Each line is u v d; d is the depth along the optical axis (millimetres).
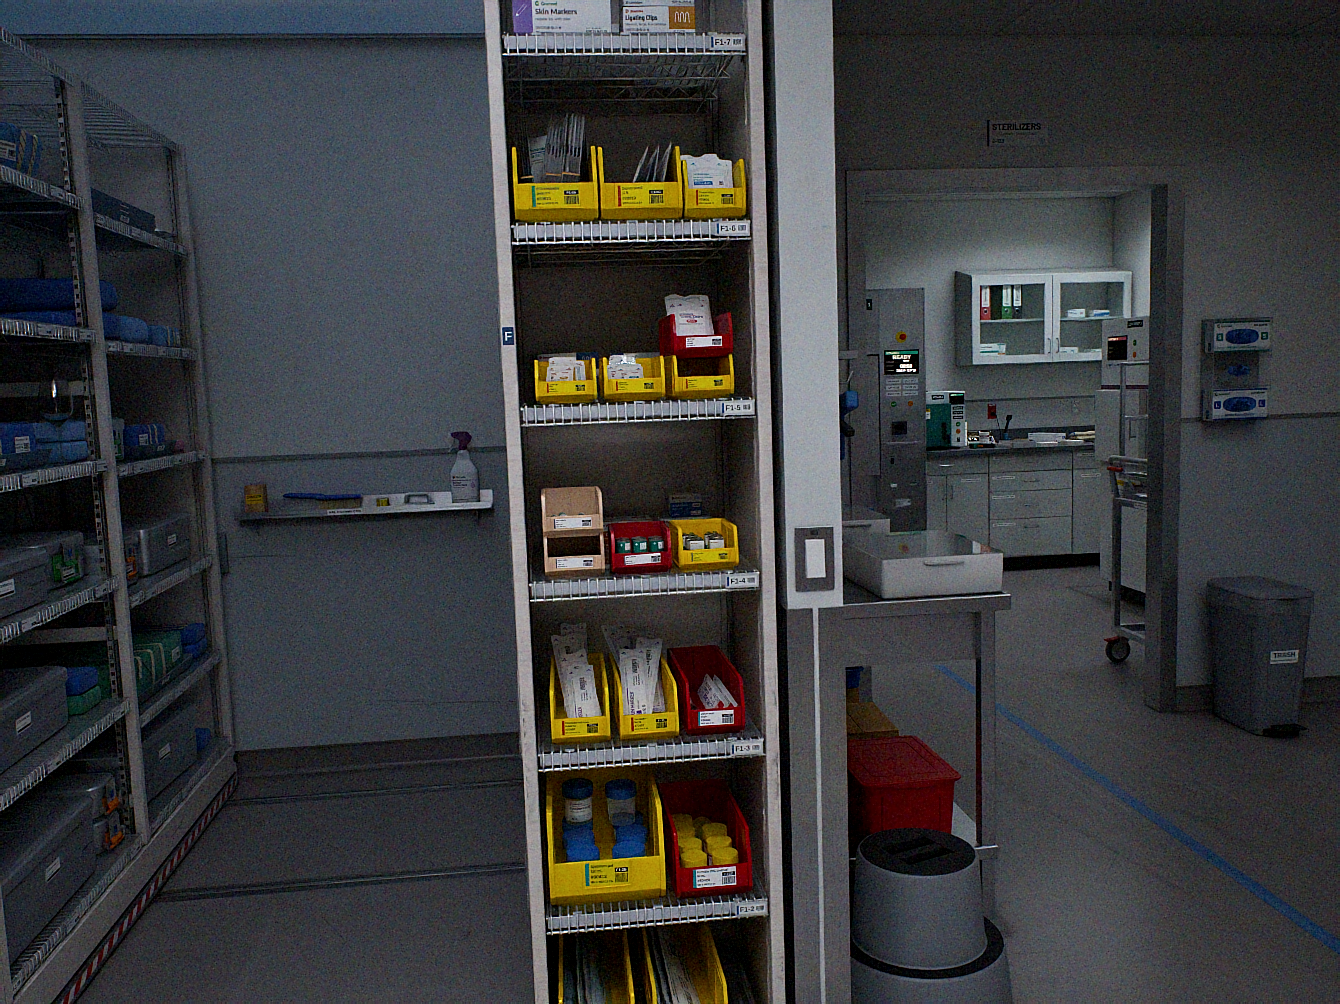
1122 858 3301
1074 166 4387
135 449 3482
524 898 3180
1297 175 4494
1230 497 4614
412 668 4310
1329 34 4445
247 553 4192
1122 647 5459
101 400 3088
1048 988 2624
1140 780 3915
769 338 1913
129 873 3088
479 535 4283
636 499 2372
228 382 4118
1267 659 4284
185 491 4015
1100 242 8556
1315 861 3237
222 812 3920
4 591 2539
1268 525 4647
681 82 2147
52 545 2886
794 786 2003
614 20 2259
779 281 1908
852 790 3001
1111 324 6811
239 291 4087
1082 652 5696
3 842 2651
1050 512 8029
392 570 4260
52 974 2598
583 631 2260
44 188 2773
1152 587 4680
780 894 2026
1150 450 4645
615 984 2303
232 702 4247
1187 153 4433
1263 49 4421
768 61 1912
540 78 1986
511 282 1853
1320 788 3785
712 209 1894
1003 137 4339
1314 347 4584
